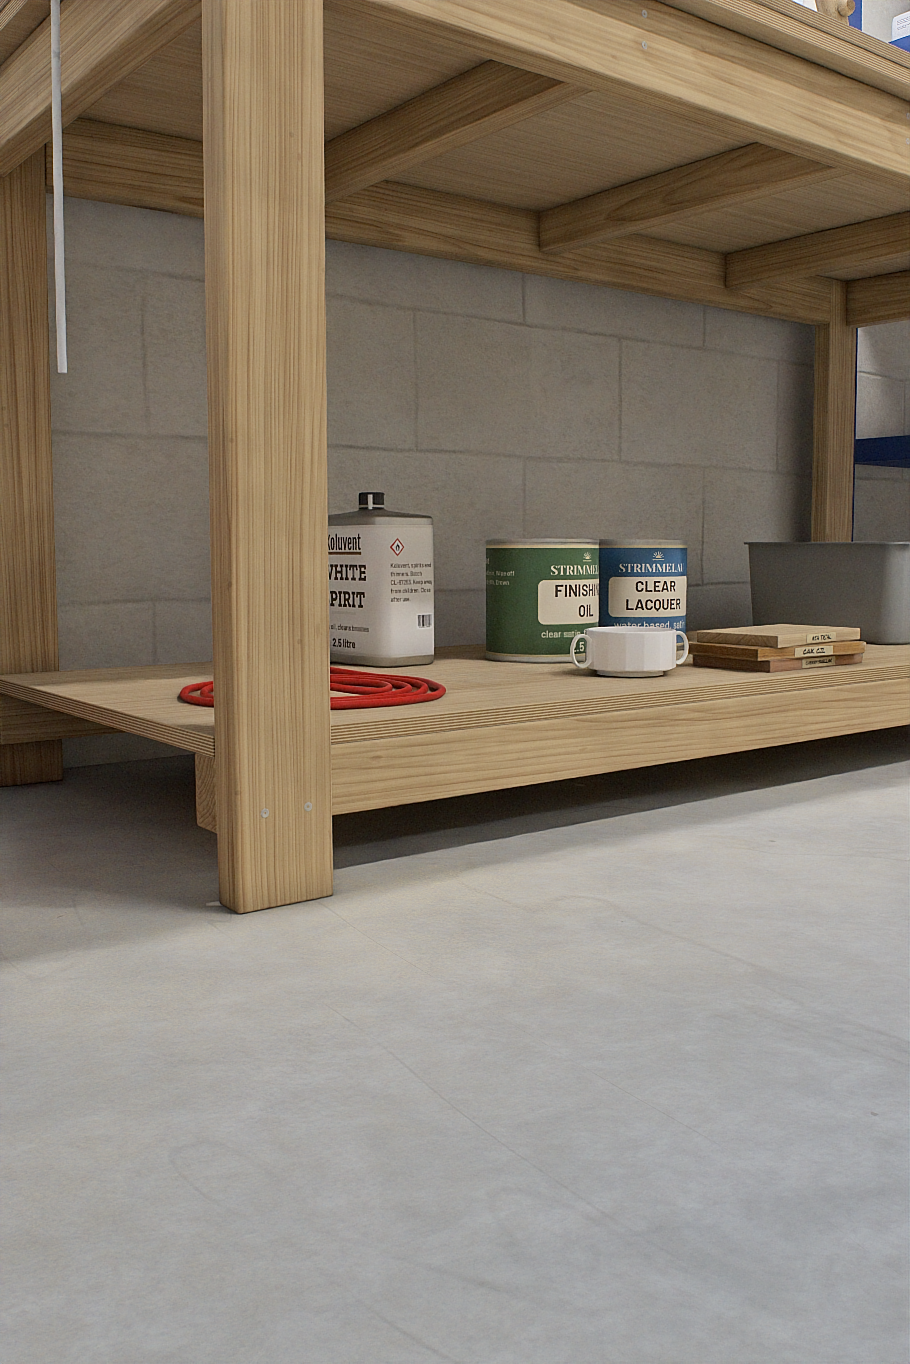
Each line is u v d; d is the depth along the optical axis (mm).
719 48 1223
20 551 1485
